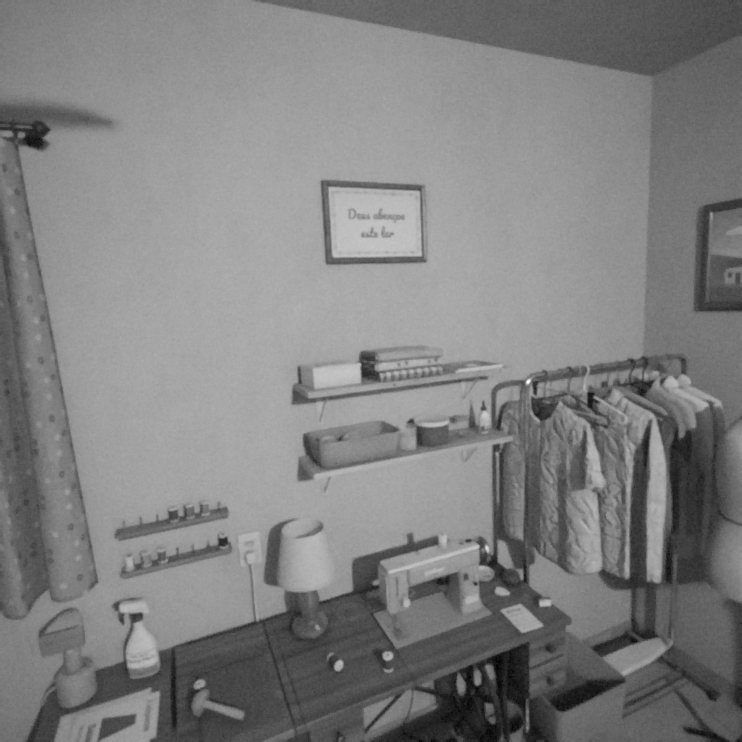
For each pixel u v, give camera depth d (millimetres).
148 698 1387
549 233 2037
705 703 2102
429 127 1762
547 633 1546
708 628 2189
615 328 2256
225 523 1635
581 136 2044
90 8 1321
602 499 1897
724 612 2115
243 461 1634
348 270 1703
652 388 1935
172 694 1520
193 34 1426
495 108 1862
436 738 2001
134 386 1474
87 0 1316
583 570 1675
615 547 1879
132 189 1411
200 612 1637
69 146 1338
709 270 2009
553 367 2133
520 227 1974
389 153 1712
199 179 1479
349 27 1605
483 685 1763
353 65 1625
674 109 2088
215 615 1659
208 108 1465
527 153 1945
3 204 1167
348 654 1473
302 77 1564
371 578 1889
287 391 1667
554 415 1727
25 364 1242
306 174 1605
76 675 1383
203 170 1480
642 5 1609
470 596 1620
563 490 1715
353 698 1309
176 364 1514
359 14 1577
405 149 1735
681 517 1986
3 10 1249
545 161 1985
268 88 1527
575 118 2020
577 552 1682
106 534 1492
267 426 1653
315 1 1497
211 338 1547
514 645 1495
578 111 2022
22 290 1205
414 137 1743
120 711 1347
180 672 1435
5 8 1250
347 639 1539
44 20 1284
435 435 1743
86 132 1350
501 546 2135
